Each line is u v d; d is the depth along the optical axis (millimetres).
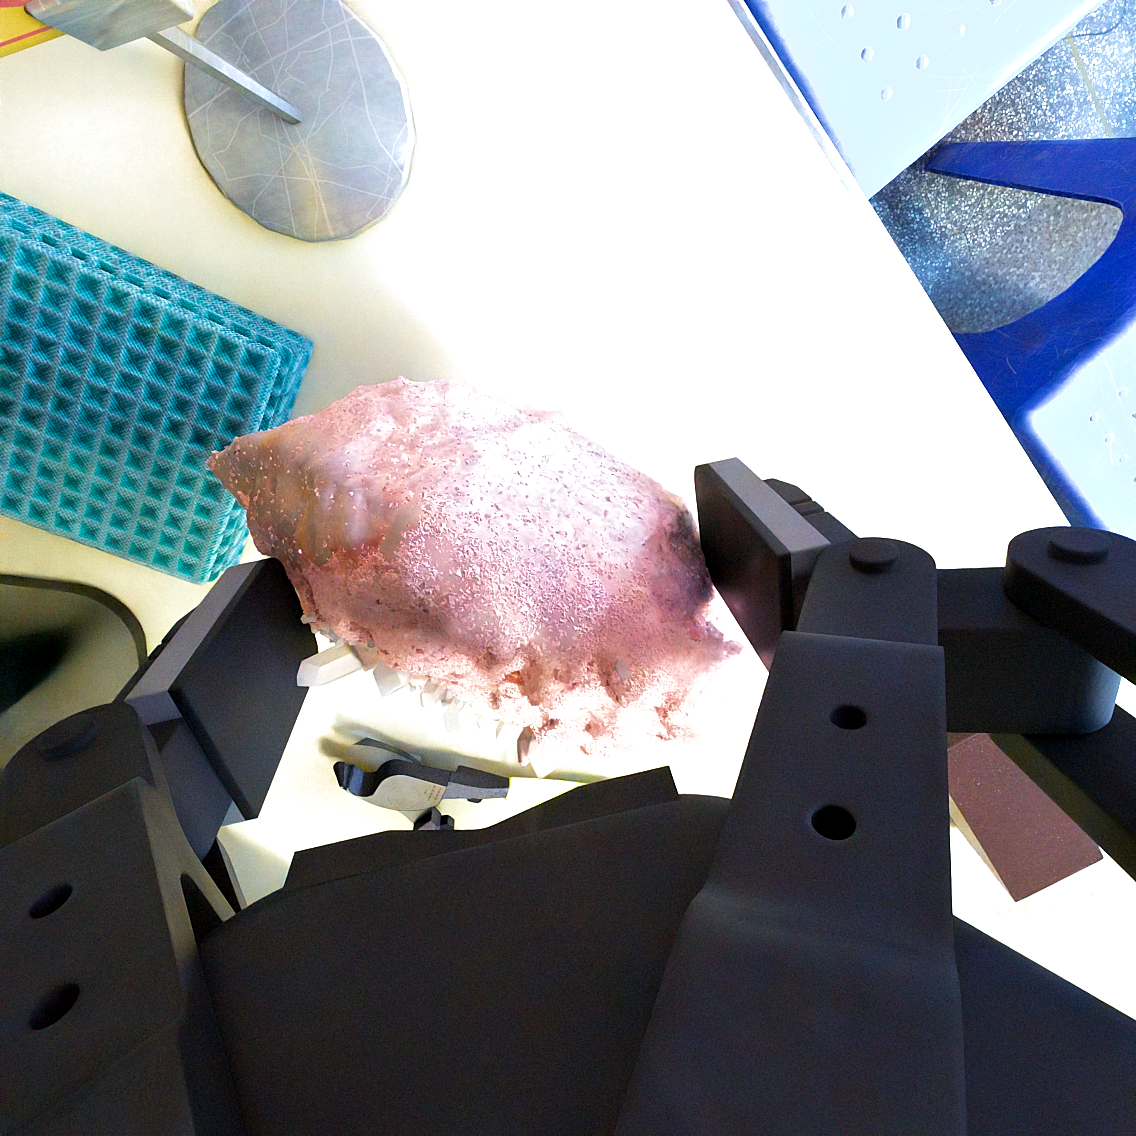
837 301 197
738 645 101
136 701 75
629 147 175
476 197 177
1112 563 63
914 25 390
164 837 52
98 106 161
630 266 188
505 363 196
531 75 167
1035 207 870
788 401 209
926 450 220
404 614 93
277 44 154
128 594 215
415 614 93
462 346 192
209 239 175
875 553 69
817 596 67
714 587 115
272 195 167
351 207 170
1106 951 352
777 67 171
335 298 184
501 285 187
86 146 164
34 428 170
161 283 169
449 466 91
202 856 75
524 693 101
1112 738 68
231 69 119
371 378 194
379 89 160
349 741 248
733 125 176
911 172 839
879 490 225
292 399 190
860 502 226
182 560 189
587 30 164
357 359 191
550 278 187
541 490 93
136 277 164
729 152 178
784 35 384
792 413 210
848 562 71
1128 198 545
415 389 112
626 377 201
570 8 162
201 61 109
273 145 161
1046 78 809
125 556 187
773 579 81
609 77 168
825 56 390
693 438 211
